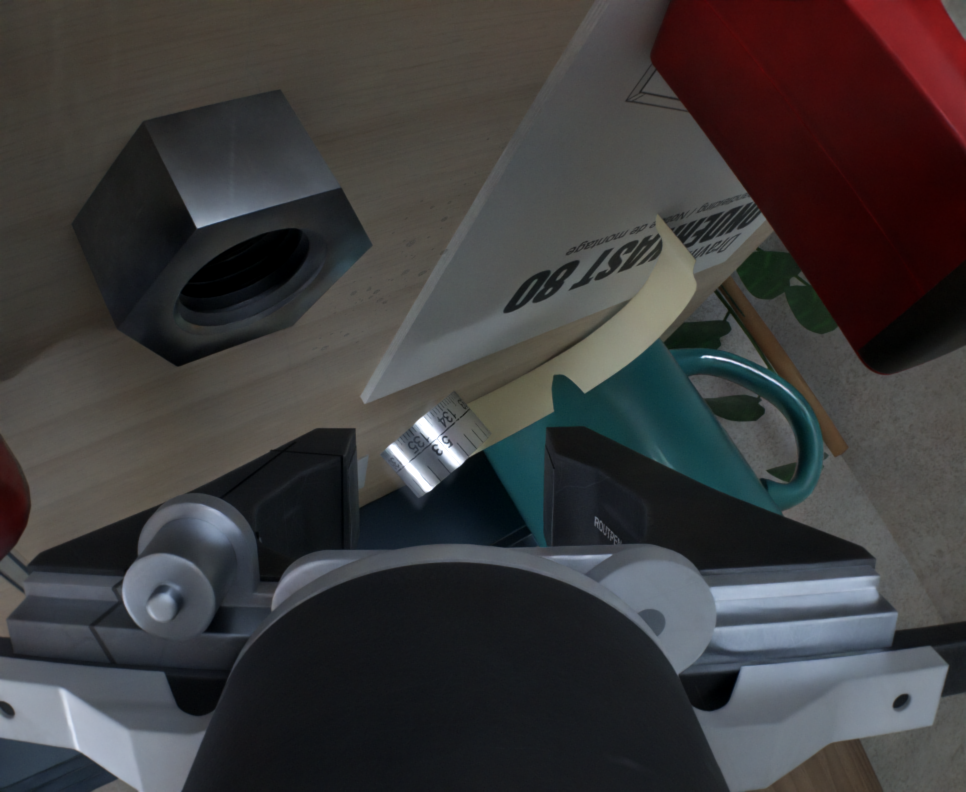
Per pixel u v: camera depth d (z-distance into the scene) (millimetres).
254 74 96
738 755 97
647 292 262
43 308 111
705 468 279
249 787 59
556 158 155
